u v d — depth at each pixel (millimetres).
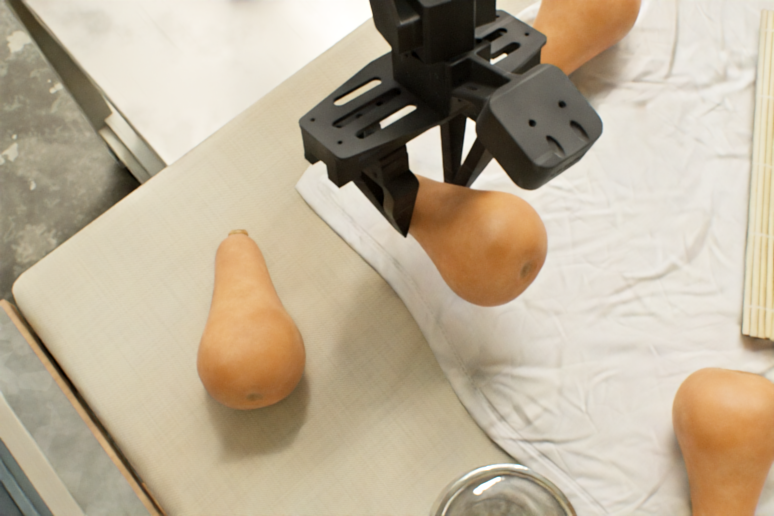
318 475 615
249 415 626
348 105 520
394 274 652
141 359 638
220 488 612
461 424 624
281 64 878
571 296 648
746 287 639
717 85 695
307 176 674
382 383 632
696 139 682
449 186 591
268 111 691
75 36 888
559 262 656
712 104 690
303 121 514
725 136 683
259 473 615
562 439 619
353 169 511
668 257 656
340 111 517
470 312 644
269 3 897
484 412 624
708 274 653
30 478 624
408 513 607
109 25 891
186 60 880
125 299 650
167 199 671
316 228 664
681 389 587
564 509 548
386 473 615
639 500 608
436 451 619
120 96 869
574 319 643
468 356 635
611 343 638
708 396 567
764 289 637
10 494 613
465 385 630
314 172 676
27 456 628
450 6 464
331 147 499
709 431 562
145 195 673
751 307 634
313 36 887
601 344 637
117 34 888
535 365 634
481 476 553
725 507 568
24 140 1645
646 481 612
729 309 645
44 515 613
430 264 655
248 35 887
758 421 555
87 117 1380
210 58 880
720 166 676
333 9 895
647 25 710
